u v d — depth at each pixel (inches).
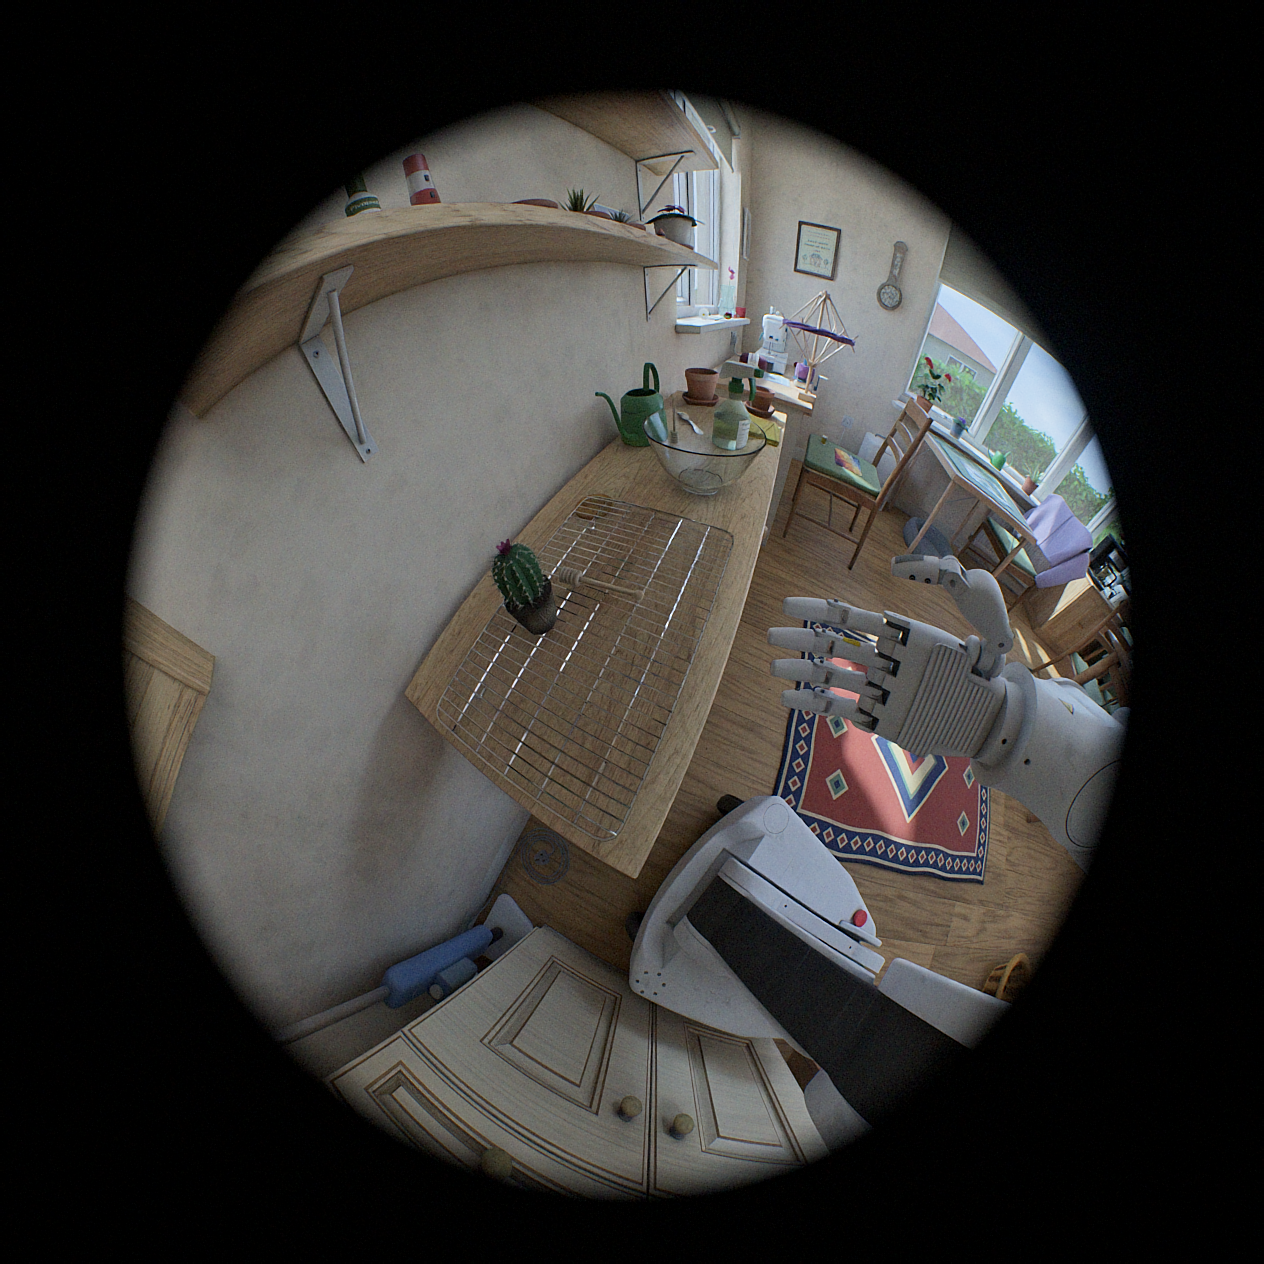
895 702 5.31
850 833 29.54
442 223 2.25
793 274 32.28
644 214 10.68
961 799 26.14
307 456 5.42
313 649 8.13
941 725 4.27
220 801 3.54
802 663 6.74
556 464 19.53
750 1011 12.75
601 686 12.44
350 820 10.96
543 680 12.80
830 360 45.21
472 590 16.99
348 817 10.82
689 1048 12.06
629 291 15.76
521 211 3.31
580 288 12.15
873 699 5.90
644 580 14.93
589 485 19.75
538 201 3.85
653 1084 7.80
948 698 4.09
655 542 16.20
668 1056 10.77
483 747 11.51
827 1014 5.50
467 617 15.00
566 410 17.73
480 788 24.06
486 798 25.45
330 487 6.86
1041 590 32.33
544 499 20.03
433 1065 4.35
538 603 11.45
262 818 5.51
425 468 10.78
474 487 14.08
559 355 14.41
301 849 7.48
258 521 4.47
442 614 15.30
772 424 23.26
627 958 26.13
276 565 5.68
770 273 34.76
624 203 8.92
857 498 39.90
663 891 21.77
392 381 7.10
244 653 4.93
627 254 10.06
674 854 32.66
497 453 14.44
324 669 8.85
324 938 7.72
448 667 13.59
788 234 24.45
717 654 12.64
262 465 3.90
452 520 13.64
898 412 43.35
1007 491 31.13
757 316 45.96
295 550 6.31
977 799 24.81
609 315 15.79
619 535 15.74
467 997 10.13
